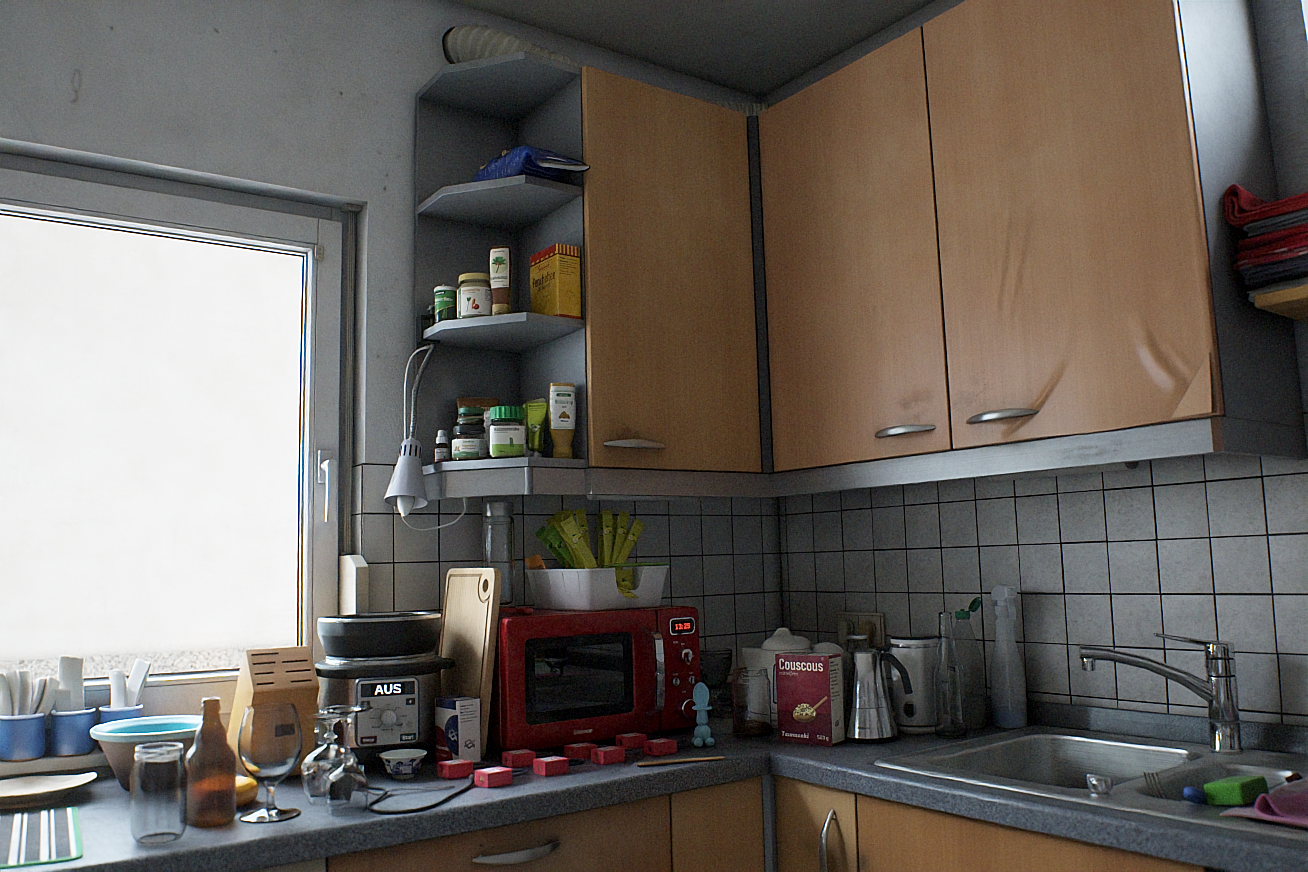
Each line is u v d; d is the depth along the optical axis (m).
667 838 1.721
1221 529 1.774
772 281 2.321
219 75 1.990
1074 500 2.018
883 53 2.070
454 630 1.993
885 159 2.054
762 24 2.471
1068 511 2.027
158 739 1.579
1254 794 1.310
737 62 2.663
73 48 1.833
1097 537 1.973
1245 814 1.259
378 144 2.178
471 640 1.924
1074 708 1.979
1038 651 2.066
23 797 1.466
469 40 2.251
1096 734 1.876
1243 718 1.723
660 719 2.039
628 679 2.007
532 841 1.573
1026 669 2.087
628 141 2.171
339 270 2.147
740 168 2.357
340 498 2.114
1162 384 1.555
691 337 2.211
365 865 1.417
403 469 1.985
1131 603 1.907
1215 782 1.335
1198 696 1.790
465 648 1.939
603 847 1.646
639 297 2.141
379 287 2.143
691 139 2.278
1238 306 1.562
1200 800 1.332
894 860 1.622
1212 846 1.195
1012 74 1.809
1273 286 1.523
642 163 2.187
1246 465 1.744
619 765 1.772
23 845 1.272
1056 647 2.032
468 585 1.974
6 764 1.630
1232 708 1.643
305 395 2.090
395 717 1.744
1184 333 1.532
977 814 1.476
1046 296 1.734
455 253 2.233
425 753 1.708
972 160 1.876
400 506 1.973
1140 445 1.588
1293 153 1.702
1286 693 1.667
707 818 1.775
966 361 1.868
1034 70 1.771
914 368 1.969
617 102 2.166
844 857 1.711
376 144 2.175
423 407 2.148
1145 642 1.879
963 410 1.869
